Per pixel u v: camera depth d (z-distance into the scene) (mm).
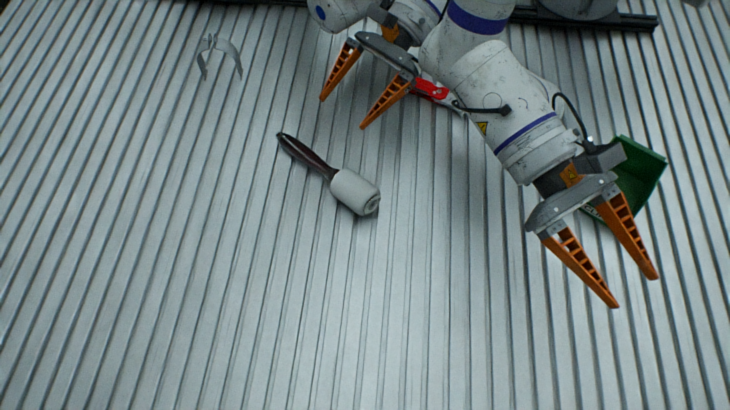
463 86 677
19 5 1174
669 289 825
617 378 763
